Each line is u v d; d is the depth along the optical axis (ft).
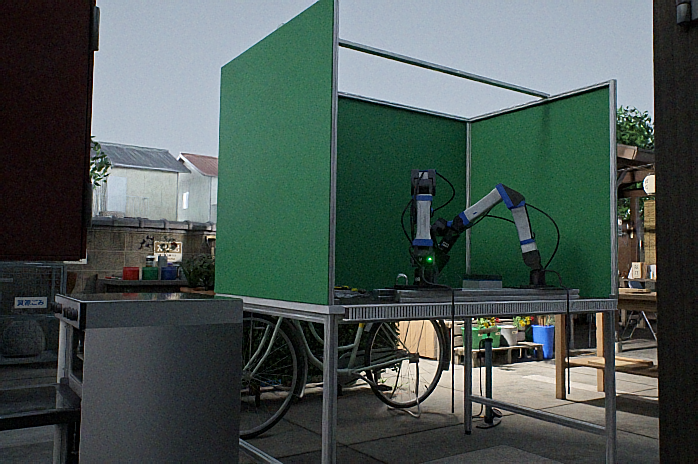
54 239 1.745
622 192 34.139
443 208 11.025
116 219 20.495
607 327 8.800
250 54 7.886
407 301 6.682
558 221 9.713
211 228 22.454
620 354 22.061
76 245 1.778
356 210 9.948
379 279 10.151
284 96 7.037
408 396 14.132
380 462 9.302
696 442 1.271
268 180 7.280
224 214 8.359
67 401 6.492
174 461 6.573
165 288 12.927
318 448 9.968
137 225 20.924
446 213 11.061
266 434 10.752
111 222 20.438
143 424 6.414
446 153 11.122
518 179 10.426
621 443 10.593
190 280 12.545
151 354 6.487
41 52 1.747
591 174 9.263
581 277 9.321
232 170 8.201
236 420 6.973
